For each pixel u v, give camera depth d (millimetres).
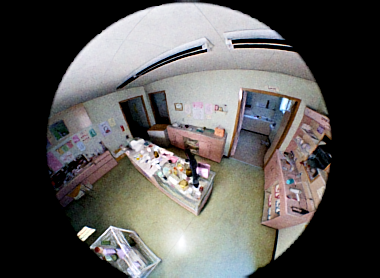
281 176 1145
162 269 717
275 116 2909
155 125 3508
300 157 1091
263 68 960
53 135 984
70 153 1535
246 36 297
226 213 1469
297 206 644
